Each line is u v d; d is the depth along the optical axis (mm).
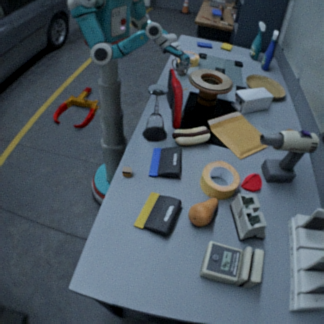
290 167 788
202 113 1047
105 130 1299
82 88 2687
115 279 560
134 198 729
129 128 2280
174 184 779
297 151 705
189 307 528
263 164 836
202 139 883
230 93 1190
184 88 1174
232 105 1115
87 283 543
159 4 5599
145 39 780
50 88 2657
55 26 3128
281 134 697
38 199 1670
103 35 780
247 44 1709
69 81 2779
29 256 1370
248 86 1230
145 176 789
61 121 2271
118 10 830
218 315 516
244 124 1006
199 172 822
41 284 1261
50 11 2804
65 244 1472
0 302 855
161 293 548
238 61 1439
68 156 1980
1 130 2119
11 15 2117
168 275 582
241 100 1088
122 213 691
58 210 1633
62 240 1487
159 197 719
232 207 712
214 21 2095
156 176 785
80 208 1667
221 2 2611
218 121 992
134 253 614
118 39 936
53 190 1740
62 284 1289
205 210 648
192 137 875
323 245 605
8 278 1231
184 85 1194
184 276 583
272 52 1350
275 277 588
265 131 1011
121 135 1360
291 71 1296
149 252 620
